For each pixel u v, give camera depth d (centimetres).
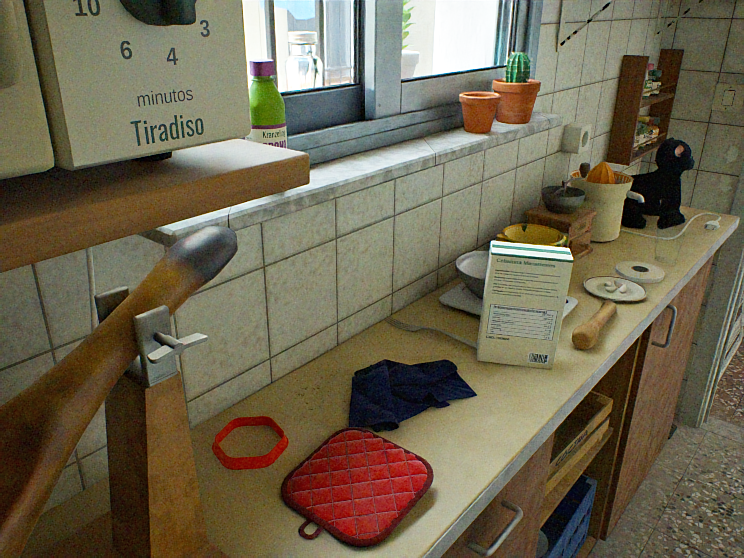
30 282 63.4
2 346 63.0
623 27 167.8
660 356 156.4
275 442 82.7
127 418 55.8
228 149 39.1
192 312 80.5
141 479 56.4
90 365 50.7
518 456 80.9
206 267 57.2
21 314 63.6
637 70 171.2
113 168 34.6
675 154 155.5
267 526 69.5
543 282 93.5
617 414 149.8
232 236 60.7
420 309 118.3
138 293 54.5
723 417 232.9
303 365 100.0
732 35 184.1
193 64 32.2
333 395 92.5
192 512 61.0
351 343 106.5
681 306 160.2
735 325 263.4
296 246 92.2
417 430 85.1
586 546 163.0
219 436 82.3
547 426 87.0
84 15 27.4
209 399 86.9
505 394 93.0
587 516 158.5
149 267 73.8
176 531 60.0
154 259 74.0
